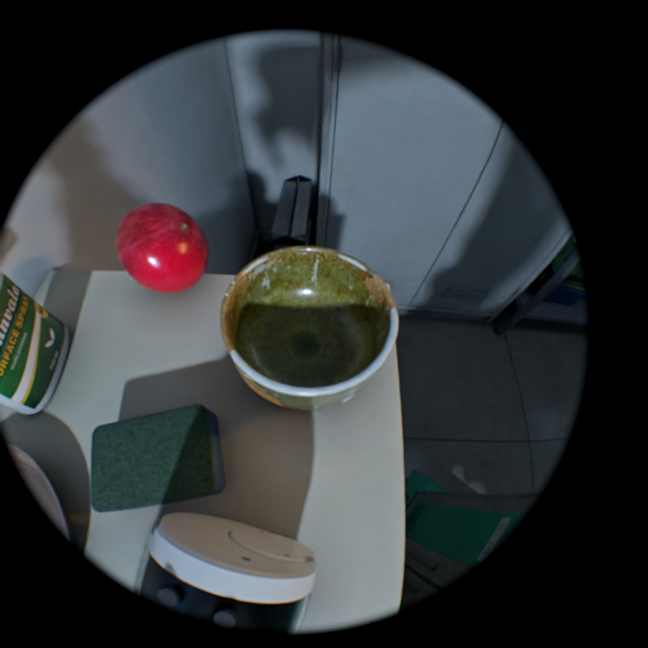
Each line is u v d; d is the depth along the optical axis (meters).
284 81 0.874
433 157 0.630
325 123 0.600
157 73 0.464
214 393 0.232
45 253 0.317
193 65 0.597
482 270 0.948
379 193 0.749
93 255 0.407
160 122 0.526
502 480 0.910
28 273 0.294
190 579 0.095
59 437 0.216
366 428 0.211
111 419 0.223
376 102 0.541
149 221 0.224
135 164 0.474
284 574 0.104
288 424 0.216
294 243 0.975
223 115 0.862
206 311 0.276
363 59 0.462
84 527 0.178
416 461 0.978
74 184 0.345
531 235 0.769
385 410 0.218
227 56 0.794
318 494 0.190
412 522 0.599
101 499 0.163
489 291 1.038
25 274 0.290
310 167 1.175
